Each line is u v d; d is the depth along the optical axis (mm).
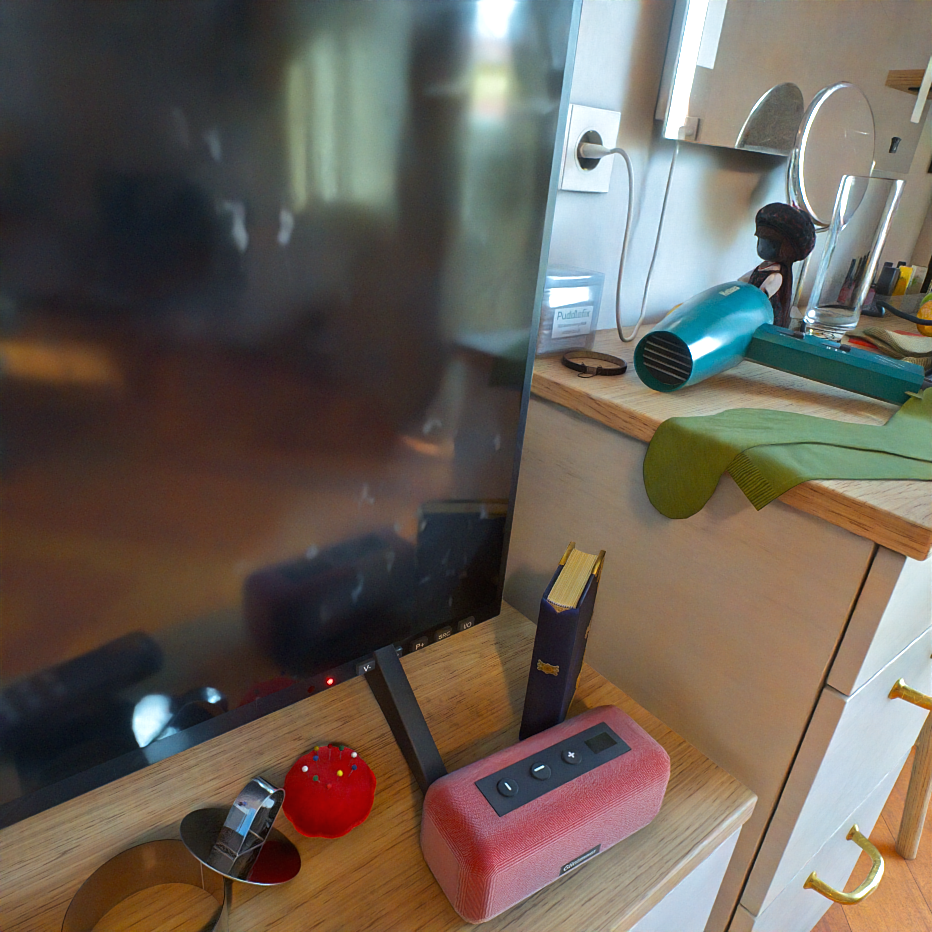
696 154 862
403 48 354
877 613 471
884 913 997
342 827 449
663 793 473
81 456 331
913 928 980
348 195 365
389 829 472
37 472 322
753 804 523
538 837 406
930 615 573
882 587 465
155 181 307
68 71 273
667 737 571
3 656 344
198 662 419
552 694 520
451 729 559
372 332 407
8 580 332
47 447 320
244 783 495
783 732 543
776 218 729
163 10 285
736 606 554
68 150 283
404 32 351
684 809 508
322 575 454
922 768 1053
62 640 360
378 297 401
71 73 274
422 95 370
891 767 766
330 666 491
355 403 419
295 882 432
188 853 413
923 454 534
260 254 348
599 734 473
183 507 374
